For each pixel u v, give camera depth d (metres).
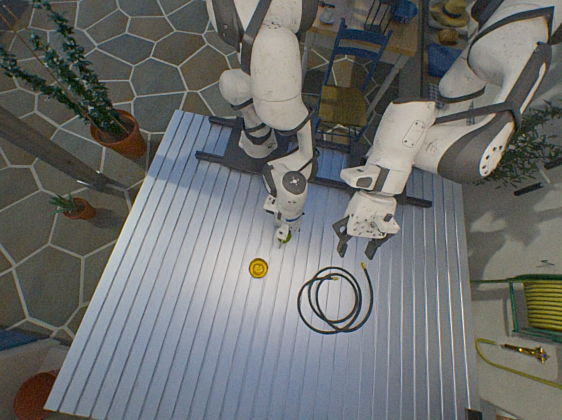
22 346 1.322
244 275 0.916
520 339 1.182
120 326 0.824
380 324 0.900
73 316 1.567
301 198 0.608
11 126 1.175
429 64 1.977
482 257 1.501
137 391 0.767
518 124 0.370
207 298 0.879
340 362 0.846
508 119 0.363
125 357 0.795
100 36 2.393
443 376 0.860
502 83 0.408
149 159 1.988
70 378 0.764
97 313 0.831
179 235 0.946
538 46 0.363
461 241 1.045
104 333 0.812
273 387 0.804
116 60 2.309
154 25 2.511
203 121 1.150
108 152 1.977
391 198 0.479
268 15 0.404
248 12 0.395
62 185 1.849
